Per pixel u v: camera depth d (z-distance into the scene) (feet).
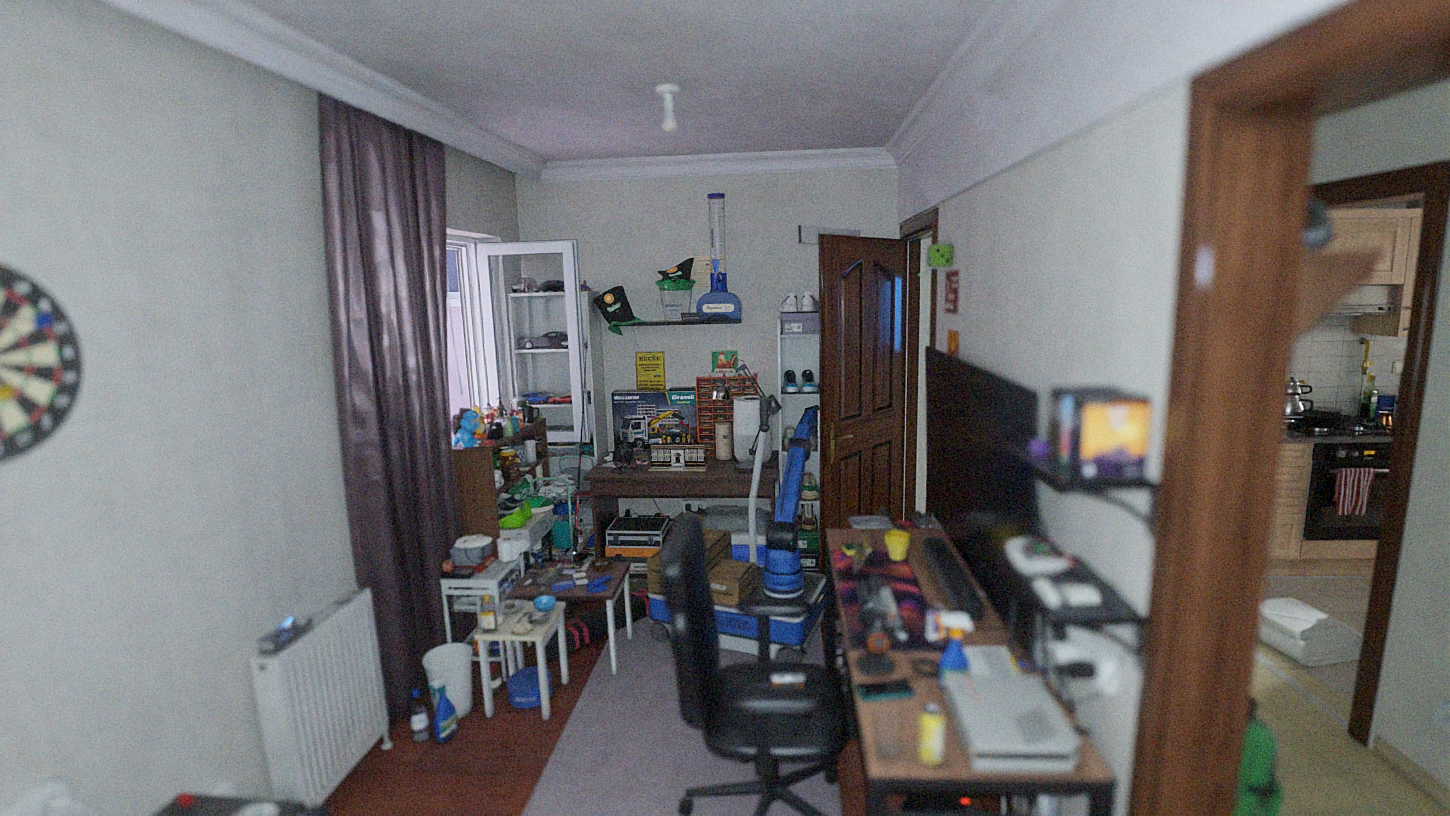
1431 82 7.285
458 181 11.815
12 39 4.762
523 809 7.771
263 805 5.651
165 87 6.055
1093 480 4.486
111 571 5.510
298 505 7.767
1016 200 7.066
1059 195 5.966
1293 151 3.706
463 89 8.801
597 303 13.969
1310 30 3.000
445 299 10.457
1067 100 5.598
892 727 5.559
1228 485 4.049
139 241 5.807
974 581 8.234
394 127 9.326
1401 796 7.415
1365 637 8.252
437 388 10.416
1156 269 4.426
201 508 6.428
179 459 6.194
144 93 5.844
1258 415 3.965
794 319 13.216
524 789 8.092
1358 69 2.882
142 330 5.833
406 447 9.517
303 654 7.179
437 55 7.499
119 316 5.620
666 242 14.356
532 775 8.331
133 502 5.724
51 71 5.046
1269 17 3.226
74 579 5.202
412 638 9.740
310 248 8.023
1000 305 7.654
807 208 14.007
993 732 5.119
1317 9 2.944
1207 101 3.768
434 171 10.205
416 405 9.694
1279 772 7.910
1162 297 4.361
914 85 9.208
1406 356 7.670
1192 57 3.863
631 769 8.374
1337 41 2.844
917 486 14.508
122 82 5.635
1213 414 3.985
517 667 10.784
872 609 6.557
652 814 7.633
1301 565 12.975
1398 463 7.785
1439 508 7.310
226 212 6.768
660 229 14.320
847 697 8.877
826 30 7.121
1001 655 6.368
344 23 6.497
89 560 5.327
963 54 7.702
